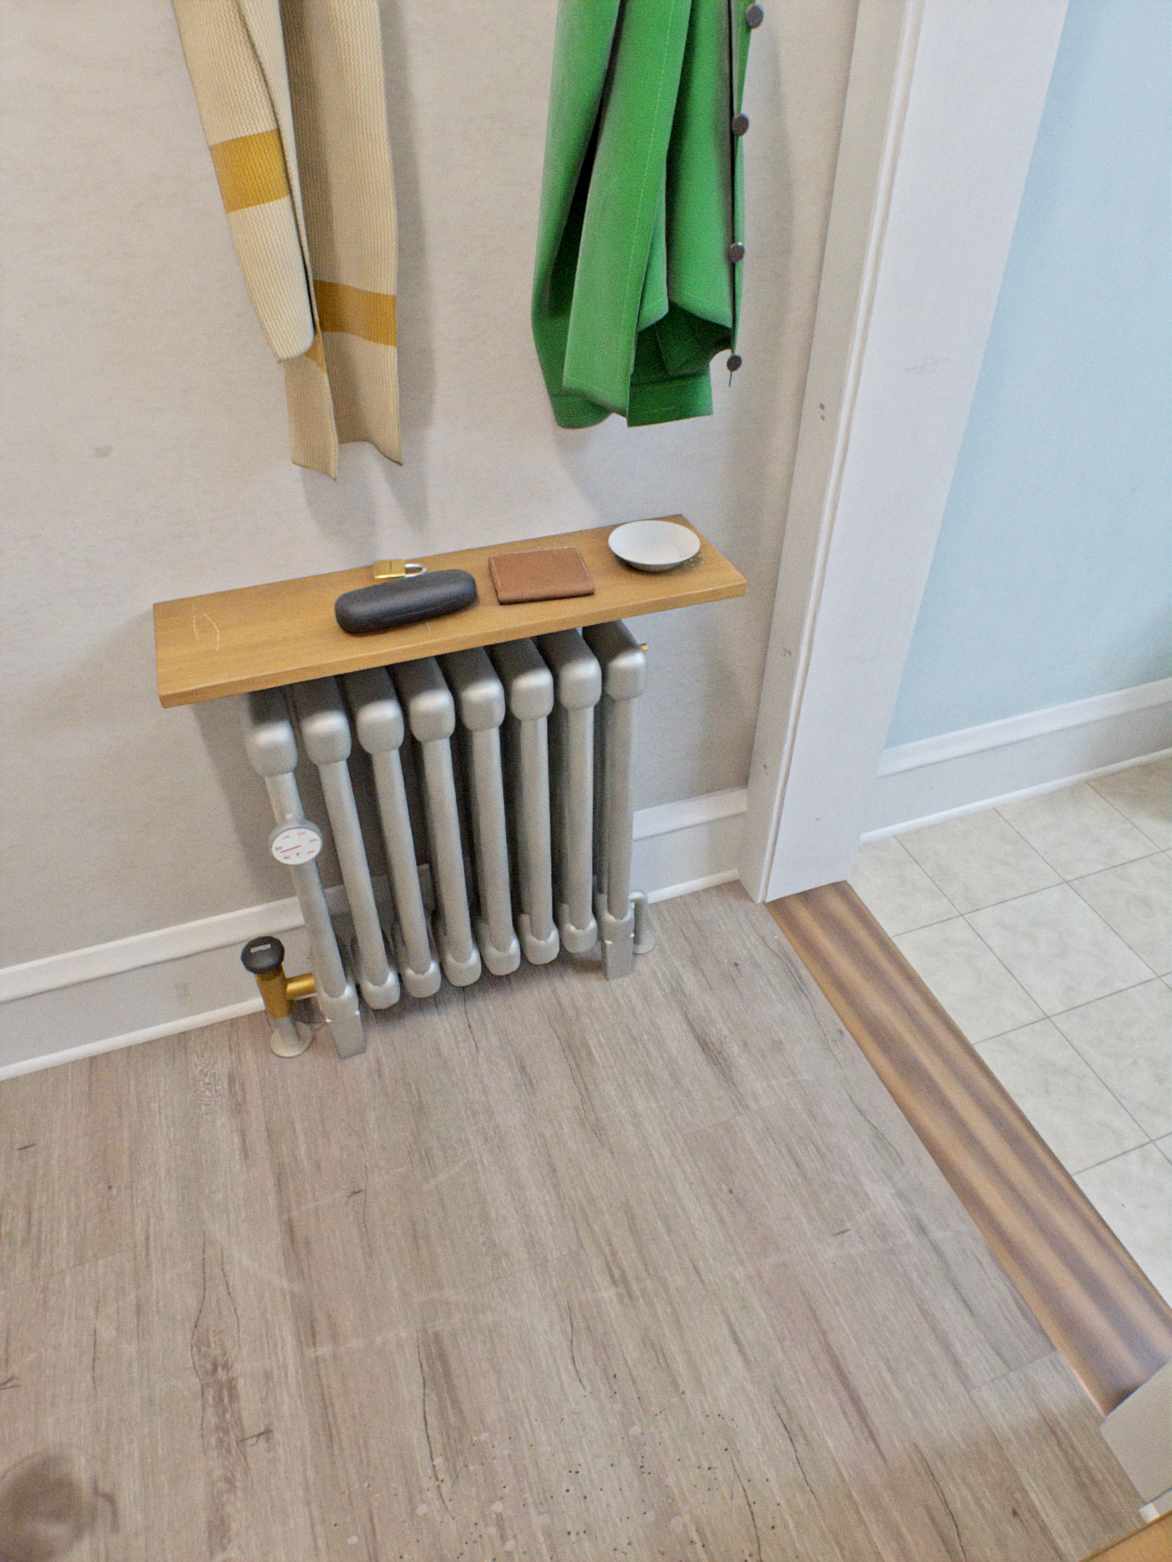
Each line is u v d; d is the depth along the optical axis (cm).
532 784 127.5
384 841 132.0
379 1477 108.5
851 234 106.6
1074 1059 149.5
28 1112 142.2
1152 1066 148.5
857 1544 103.8
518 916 151.4
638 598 112.4
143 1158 137.1
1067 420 141.7
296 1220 130.7
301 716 111.9
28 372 93.3
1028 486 147.1
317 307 97.6
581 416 109.3
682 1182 135.0
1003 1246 127.8
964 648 164.9
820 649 139.3
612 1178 135.4
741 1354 118.4
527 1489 107.7
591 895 155.4
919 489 127.3
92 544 105.5
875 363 113.4
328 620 108.8
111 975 141.8
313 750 112.2
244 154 78.5
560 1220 130.9
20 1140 138.8
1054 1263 125.9
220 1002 153.2
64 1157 137.0
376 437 105.4
